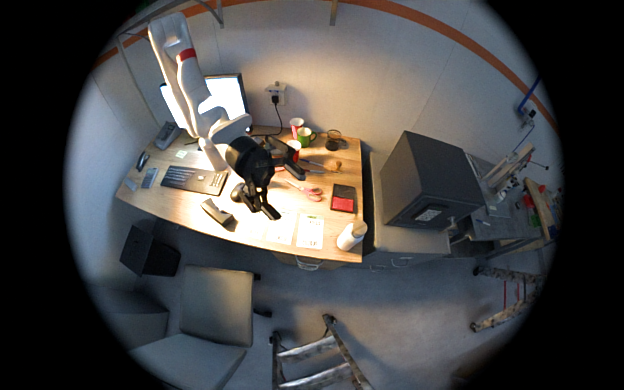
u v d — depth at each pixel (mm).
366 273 1259
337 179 847
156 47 224
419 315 1040
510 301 924
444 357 762
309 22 519
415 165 555
